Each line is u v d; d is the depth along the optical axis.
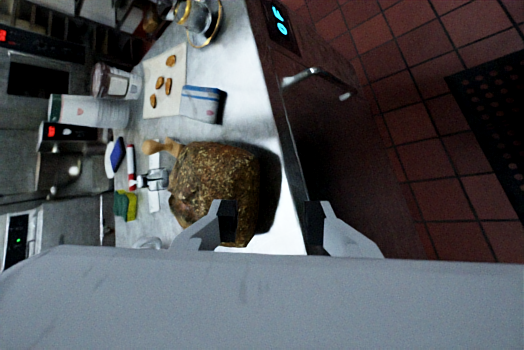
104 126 0.667
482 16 0.798
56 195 2.000
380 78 1.010
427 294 0.063
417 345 0.052
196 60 0.446
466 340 0.053
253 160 0.288
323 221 0.110
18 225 1.835
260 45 0.347
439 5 0.884
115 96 0.600
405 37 0.955
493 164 0.750
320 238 0.113
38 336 0.059
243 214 0.270
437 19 0.886
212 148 0.310
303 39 0.559
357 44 1.090
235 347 0.054
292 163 0.299
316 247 0.274
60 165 1.993
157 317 0.061
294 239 0.266
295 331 0.057
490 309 0.059
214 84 0.399
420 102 0.903
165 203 0.488
